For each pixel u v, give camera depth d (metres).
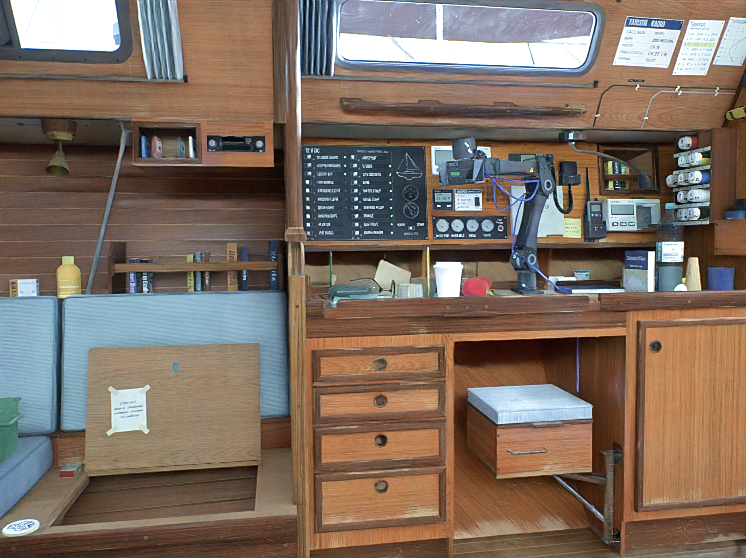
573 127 2.136
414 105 1.958
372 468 1.846
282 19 1.797
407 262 2.595
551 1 1.884
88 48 1.788
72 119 1.902
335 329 1.804
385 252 2.583
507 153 2.370
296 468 1.666
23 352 1.960
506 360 2.550
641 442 1.962
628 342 1.957
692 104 2.155
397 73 1.946
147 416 1.974
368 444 1.826
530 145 2.387
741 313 2.017
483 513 2.198
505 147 2.370
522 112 2.021
